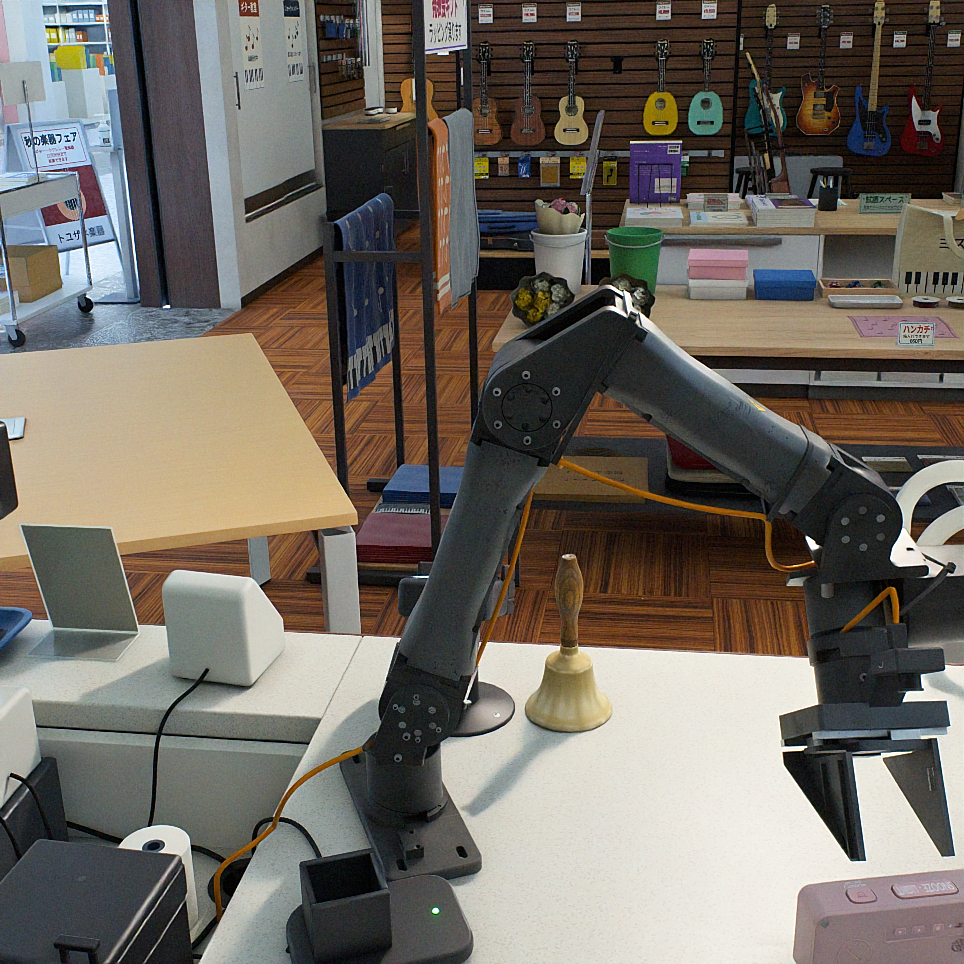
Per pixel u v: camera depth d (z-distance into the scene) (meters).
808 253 5.020
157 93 6.799
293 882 0.953
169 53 6.717
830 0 9.609
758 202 5.165
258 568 3.567
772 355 3.202
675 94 7.273
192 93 6.772
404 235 9.517
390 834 0.990
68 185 6.816
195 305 7.184
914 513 3.445
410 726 0.961
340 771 1.094
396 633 3.305
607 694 1.210
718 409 0.870
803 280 3.687
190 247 7.070
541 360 0.850
